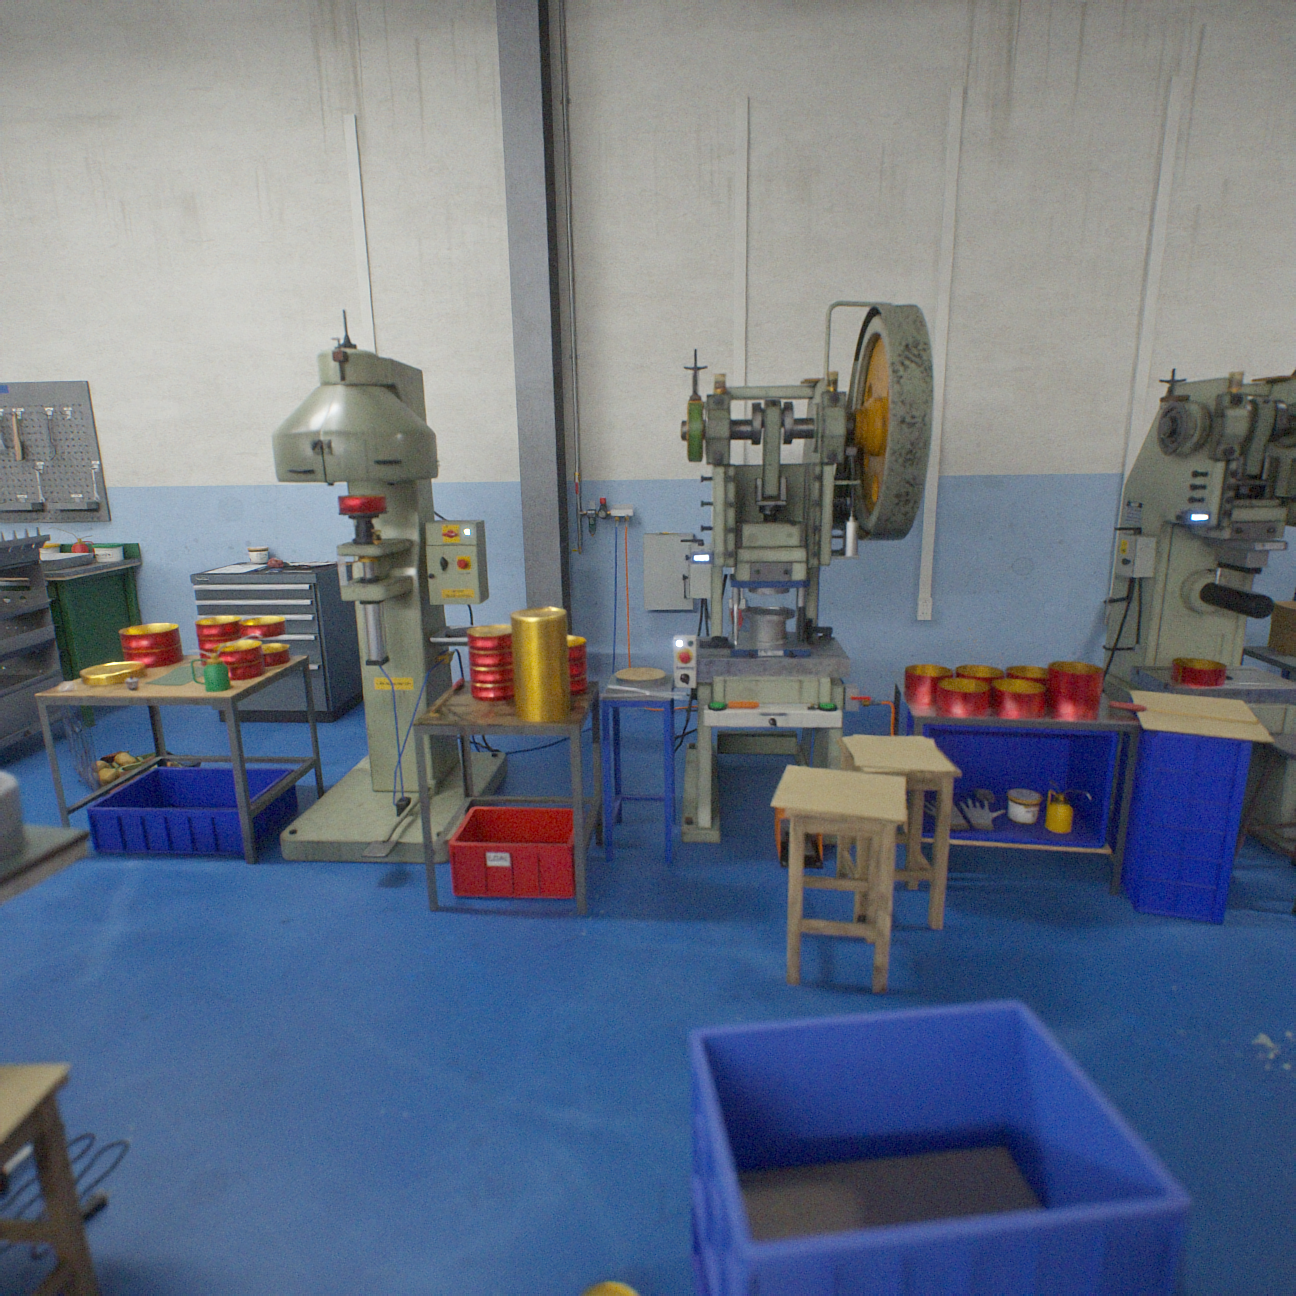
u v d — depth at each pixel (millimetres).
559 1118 1848
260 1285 1487
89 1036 2135
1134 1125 1804
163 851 3095
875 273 4305
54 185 4480
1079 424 4410
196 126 4362
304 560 4878
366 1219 1612
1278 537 2871
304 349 4593
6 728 3965
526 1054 2046
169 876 2945
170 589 4977
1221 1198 1627
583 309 4445
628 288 4404
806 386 3144
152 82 4327
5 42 4330
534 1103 1892
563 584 4793
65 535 4942
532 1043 2084
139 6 4247
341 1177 1706
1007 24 4007
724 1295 1211
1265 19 3931
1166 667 3220
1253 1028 2096
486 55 4191
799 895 2226
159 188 4447
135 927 2628
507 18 3882
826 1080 1452
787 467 3258
